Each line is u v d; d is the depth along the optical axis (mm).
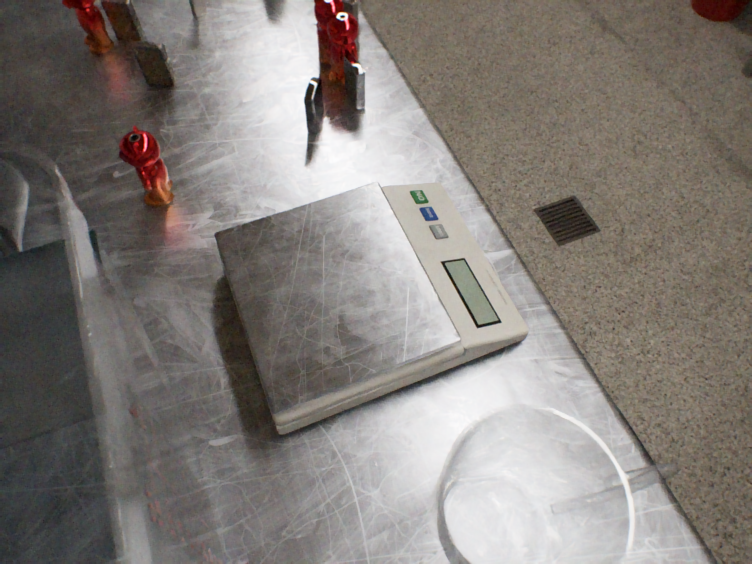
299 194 646
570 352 551
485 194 1789
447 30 2189
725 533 1303
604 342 1537
